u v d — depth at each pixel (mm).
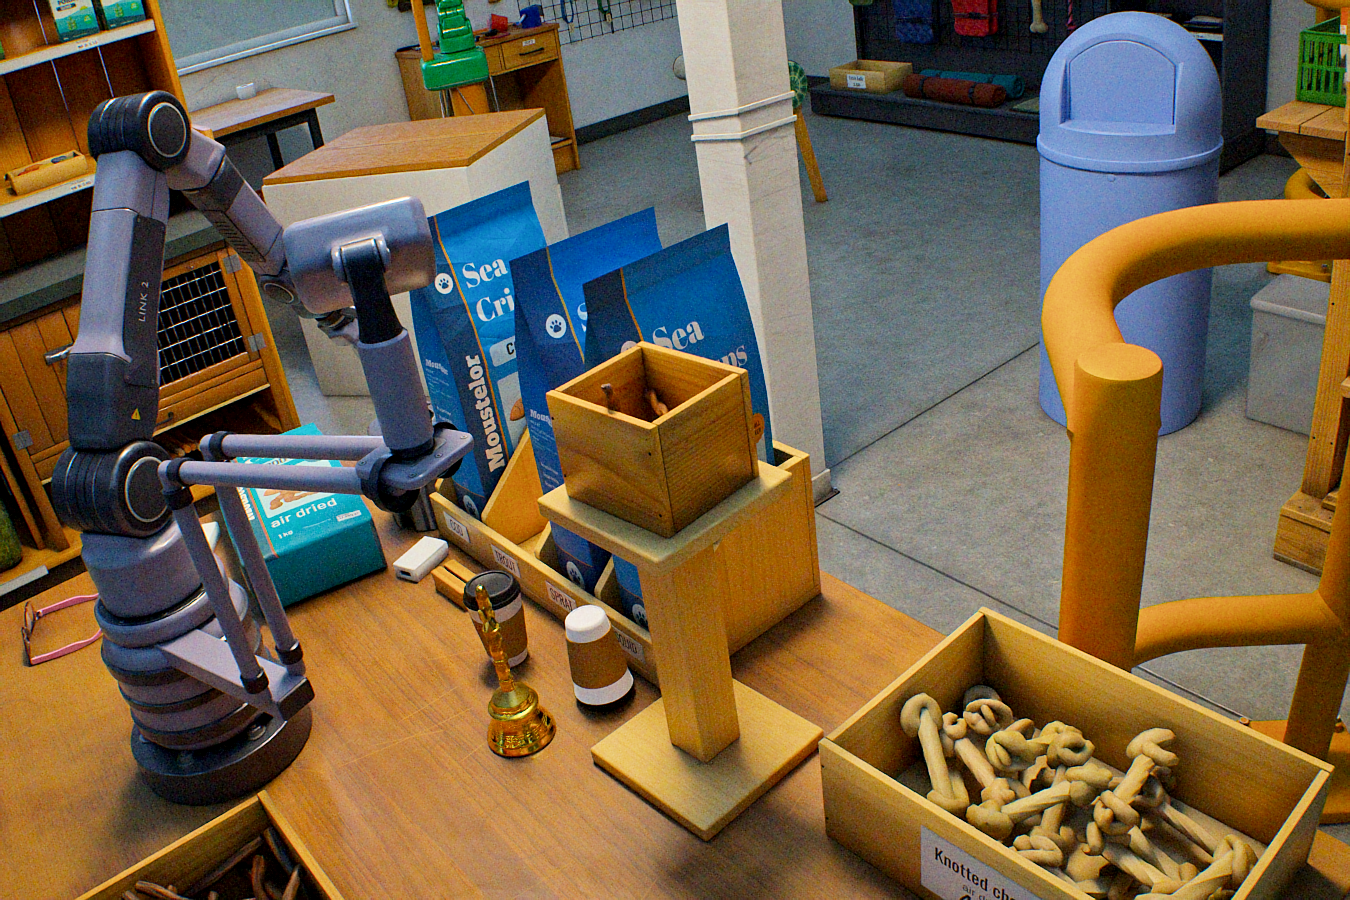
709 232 1122
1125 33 2464
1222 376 3081
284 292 1291
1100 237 1294
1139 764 898
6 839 1105
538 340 1154
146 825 1108
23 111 2921
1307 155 2338
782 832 1010
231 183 1169
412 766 1150
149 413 1051
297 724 1185
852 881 949
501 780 1117
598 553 1272
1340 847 882
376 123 5694
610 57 6486
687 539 886
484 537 1423
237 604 1132
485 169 3339
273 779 1154
